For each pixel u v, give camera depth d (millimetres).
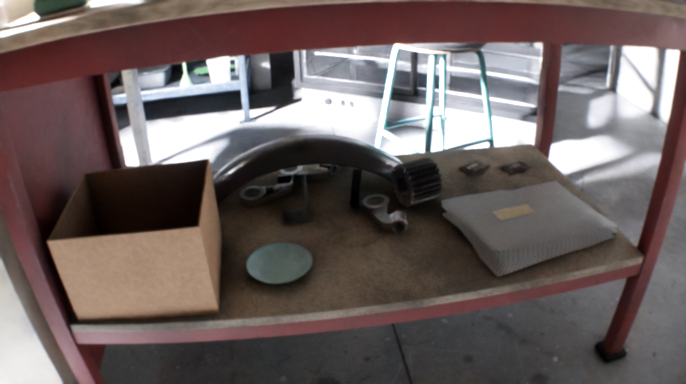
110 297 754
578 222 957
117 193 927
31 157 741
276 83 2945
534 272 866
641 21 654
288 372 1057
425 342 1127
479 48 1442
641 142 2092
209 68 2558
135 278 745
